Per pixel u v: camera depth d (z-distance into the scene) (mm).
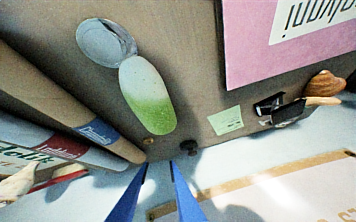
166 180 433
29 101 149
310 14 172
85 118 198
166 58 188
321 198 293
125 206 61
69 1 123
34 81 141
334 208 275
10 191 315
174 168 104
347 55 276
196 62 205
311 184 322
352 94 578
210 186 384
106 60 161
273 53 208
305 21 178
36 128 209
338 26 197
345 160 354
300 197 305
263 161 412
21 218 437
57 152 234
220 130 404
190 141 401
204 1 147
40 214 434
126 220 53
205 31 172
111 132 247
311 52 225
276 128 514
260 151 444
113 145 262
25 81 136
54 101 161
